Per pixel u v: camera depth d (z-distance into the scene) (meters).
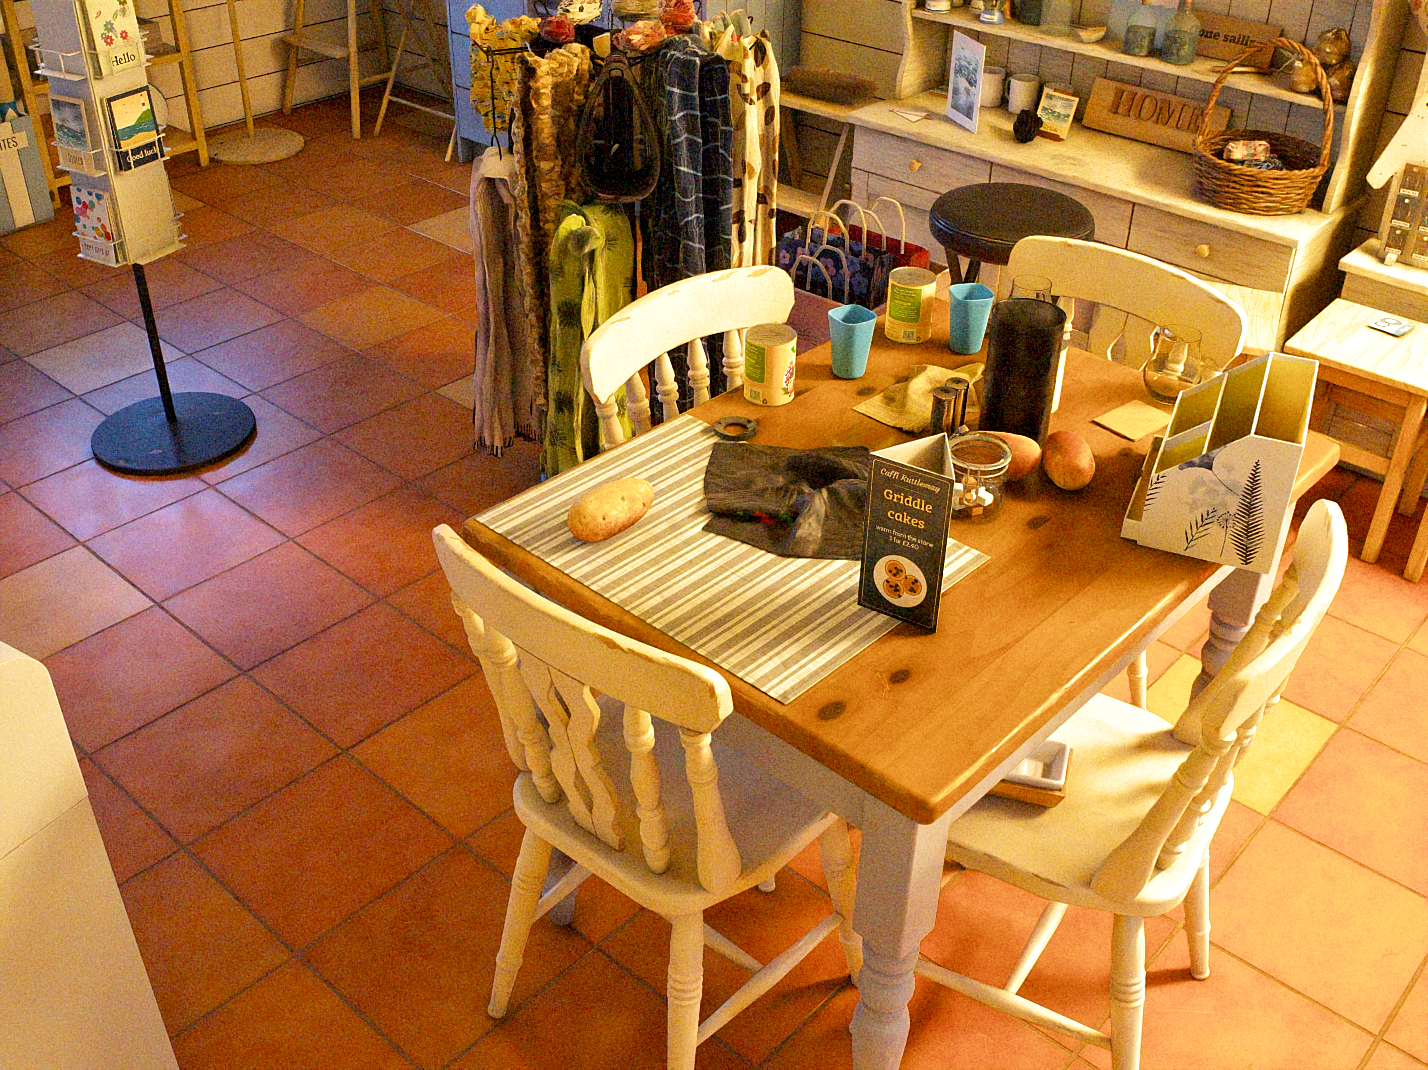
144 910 2.276
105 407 3.670
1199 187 3.467
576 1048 2.075
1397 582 3.090
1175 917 2.295
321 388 3.768
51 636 2.867
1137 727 2.002
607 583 1.740
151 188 3.179
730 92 2.811
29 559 3.092
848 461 1.917
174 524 3.216
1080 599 1.728
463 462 3.459
